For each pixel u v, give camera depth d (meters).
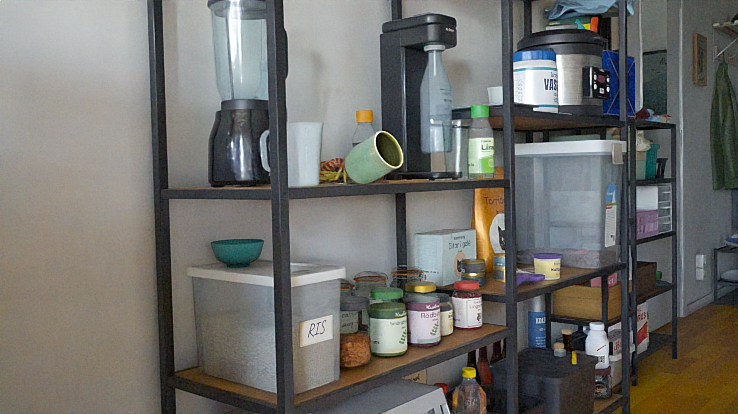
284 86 1.189
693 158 4.280
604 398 2.395
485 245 2.209
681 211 4.102
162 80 1.413
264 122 1.373
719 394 2.719
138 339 1.419
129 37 1.398
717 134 4.625
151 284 1.441
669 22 3.921
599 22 2.744
